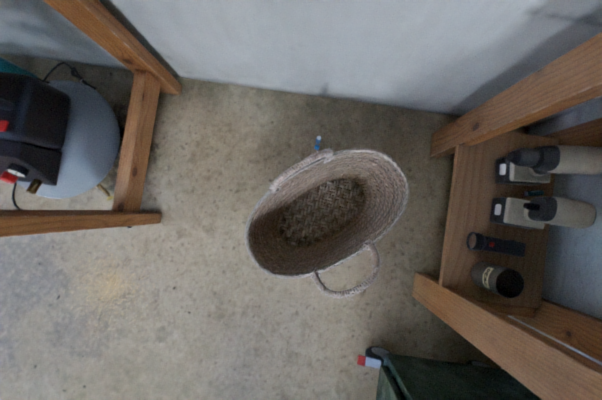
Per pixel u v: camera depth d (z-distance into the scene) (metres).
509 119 0.644
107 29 0.678
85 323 1.044
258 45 0.785
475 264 0.844
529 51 0.648
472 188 0.854
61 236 1.055
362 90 0.973
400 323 1.045
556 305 0.797
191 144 1.067
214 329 1.044
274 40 0.751
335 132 1.069
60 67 1.077
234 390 1.036
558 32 0.576
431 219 1.058
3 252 1.053
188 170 1.064
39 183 0.803
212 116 1.071
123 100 1.073
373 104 1.073
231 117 1.071
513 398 0.752
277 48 0.787
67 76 1.076
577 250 0.813
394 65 0.788
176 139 1.068
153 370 1.038
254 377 1.038
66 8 0.615
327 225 1.055
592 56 0.461
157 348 1.041
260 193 1.061
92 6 0.618
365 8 0.589
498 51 0.664
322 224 1.055
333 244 1.010
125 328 1.044
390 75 0.846
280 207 1.040
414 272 1.048
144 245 1.054
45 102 0.744
